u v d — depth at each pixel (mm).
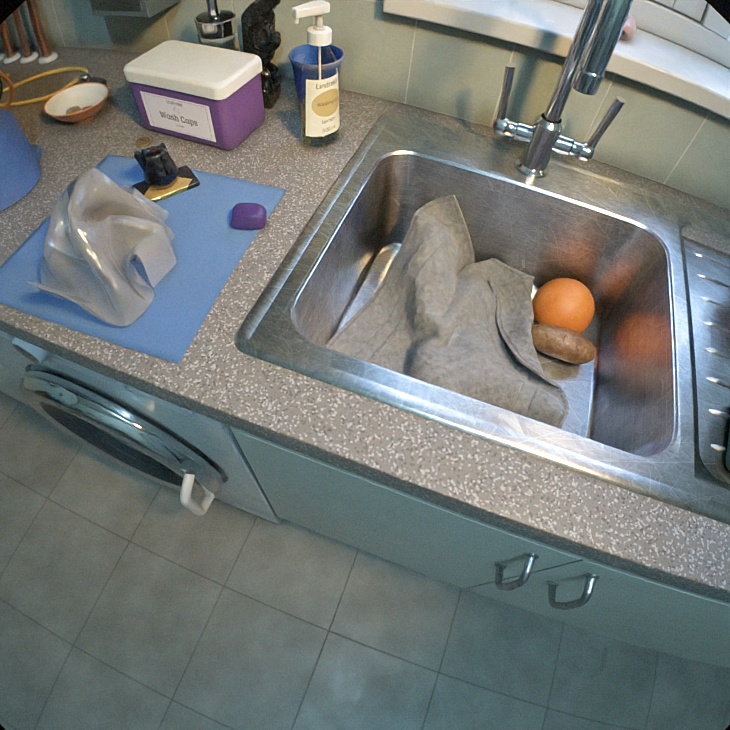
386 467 389
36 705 925
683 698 1028
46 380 680
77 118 613
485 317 680
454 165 625
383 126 661
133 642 1039
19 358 720
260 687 1015
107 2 603
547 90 609
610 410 577
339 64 614
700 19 538
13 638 1002
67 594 1078
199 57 560
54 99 630
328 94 562
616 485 394
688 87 509
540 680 1057
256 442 599
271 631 1083
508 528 397
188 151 605
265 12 549
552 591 672
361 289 714
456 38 593
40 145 605
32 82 714
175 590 1113
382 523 739
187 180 561
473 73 627
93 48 786
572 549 386
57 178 564
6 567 1092
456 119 693
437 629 1111
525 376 633
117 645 1031
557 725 1001
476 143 656
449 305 645
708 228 603
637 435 492
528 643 1103
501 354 659
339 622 1106
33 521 1164
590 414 623
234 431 593
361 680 1040
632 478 394
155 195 543
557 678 1060
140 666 1012
